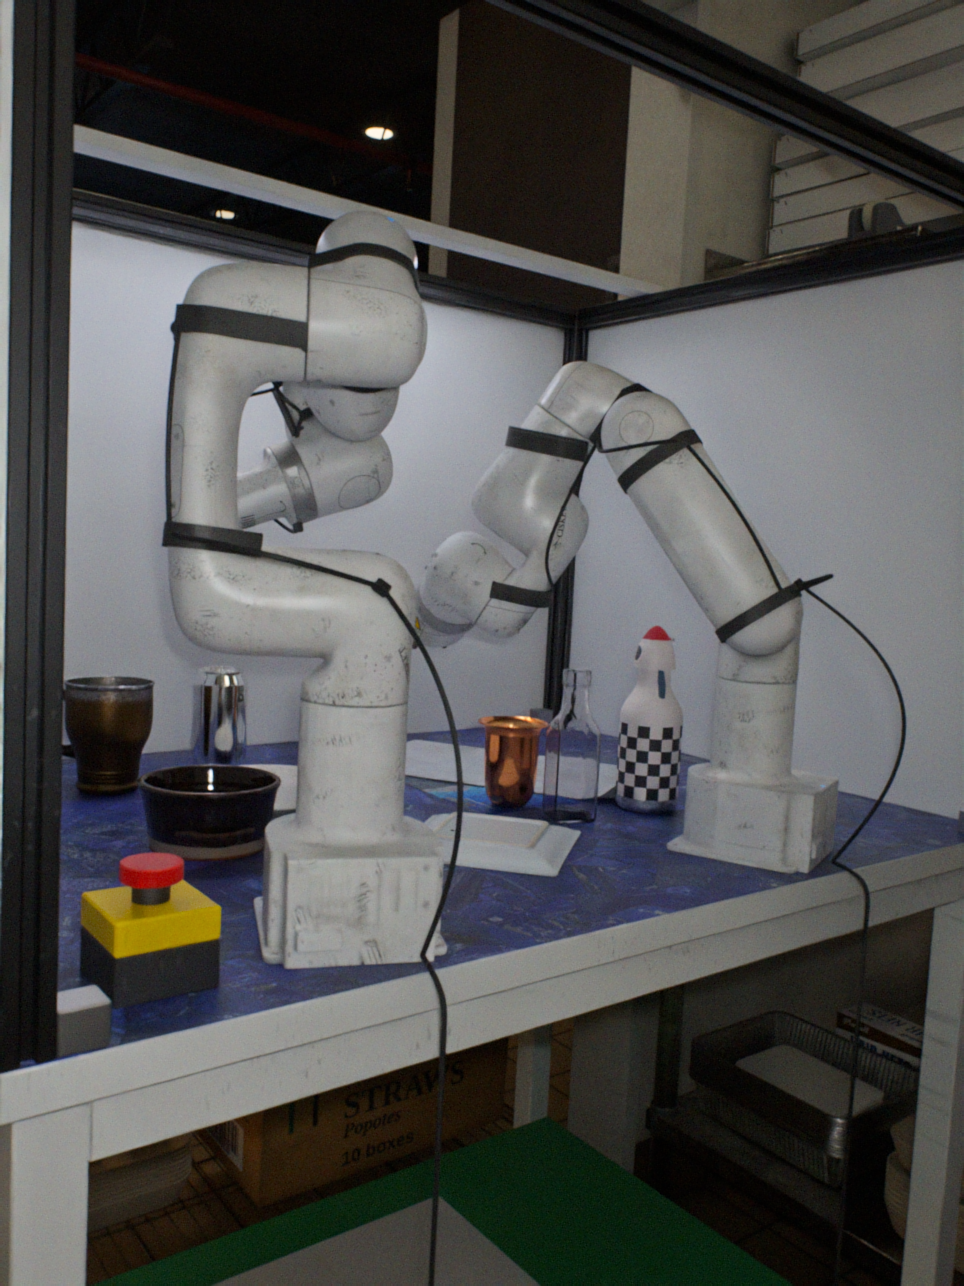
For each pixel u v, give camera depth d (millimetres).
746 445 1511
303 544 1517
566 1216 1572
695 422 1585
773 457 1475
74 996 605
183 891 710
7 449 540
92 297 1310
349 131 5029
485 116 3779
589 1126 1980
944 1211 1240
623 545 1706
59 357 550
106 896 693
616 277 1572
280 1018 667
